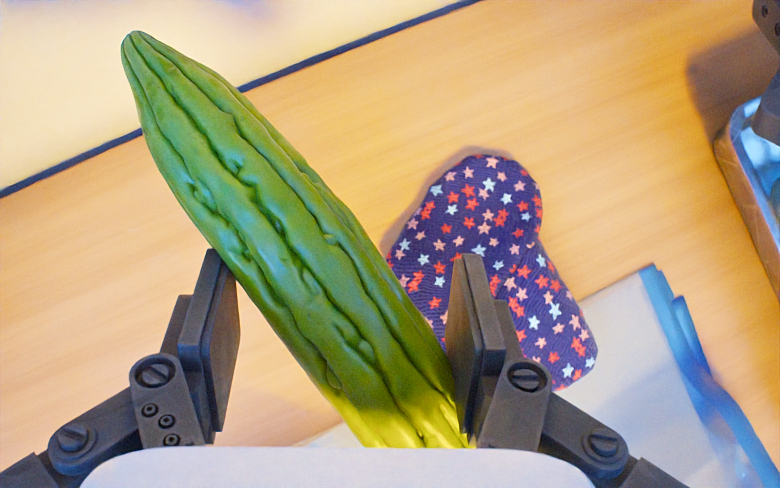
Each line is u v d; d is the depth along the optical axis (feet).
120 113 1.246
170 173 0.542
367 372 0.543
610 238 1.356
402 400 0.552
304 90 1.359
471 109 1.376
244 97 0.574
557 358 1.252
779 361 1.343
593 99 1.397
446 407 0.566
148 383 0.446
